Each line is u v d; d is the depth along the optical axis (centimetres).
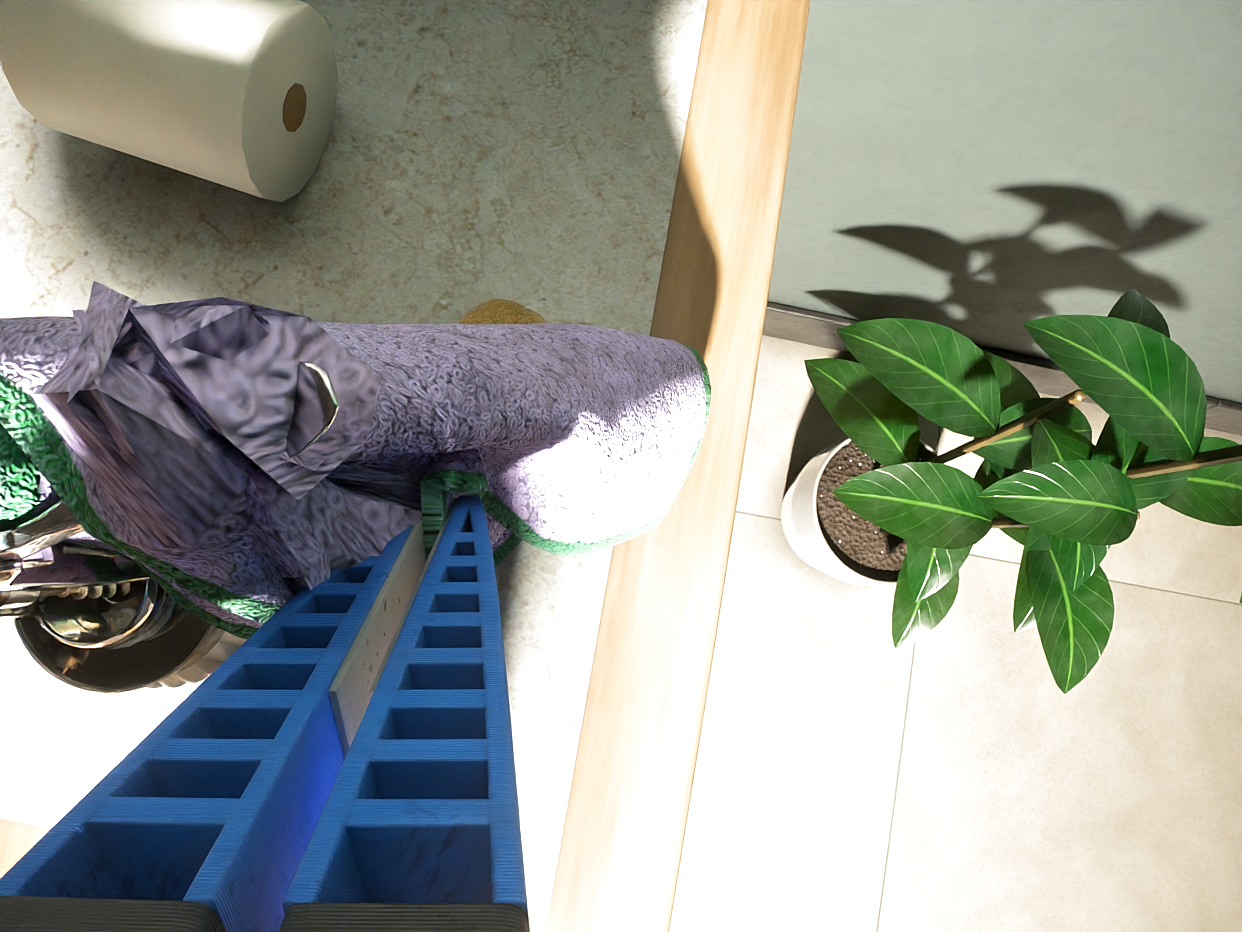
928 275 82.8
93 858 7.7
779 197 28.2
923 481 63.9
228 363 7.9
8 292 25.3
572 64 28.0
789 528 97.9
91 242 25.8
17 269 25.4
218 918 6.8
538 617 25.3
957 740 102.1
